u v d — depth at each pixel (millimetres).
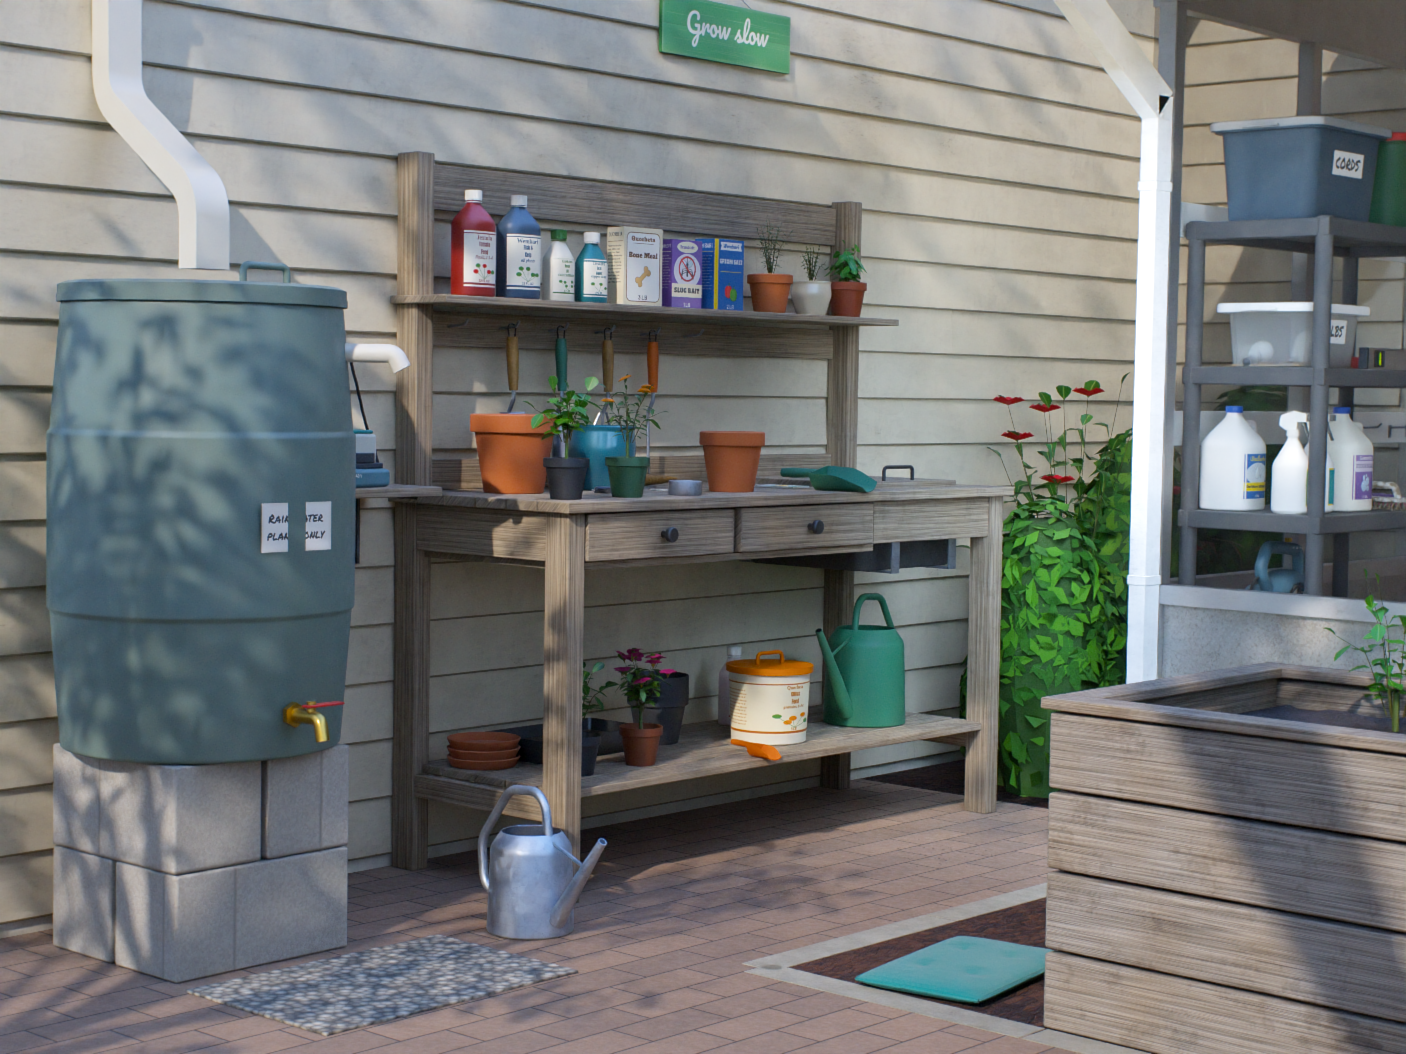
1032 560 6253
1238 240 6094
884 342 6541
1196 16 6071
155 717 4200
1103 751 3915
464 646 5406
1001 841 5683
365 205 5117
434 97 5250
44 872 4602
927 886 5151
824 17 6280
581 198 5588
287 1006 4056
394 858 5258
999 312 6951
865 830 5795
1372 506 6176
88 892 4394
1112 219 7398
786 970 4379
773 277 5940
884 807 6120
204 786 4241
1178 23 5843
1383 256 6502
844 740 5695
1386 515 5994
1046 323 7155
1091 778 3932
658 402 5864
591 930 4681
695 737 5703
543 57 5496
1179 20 5846
